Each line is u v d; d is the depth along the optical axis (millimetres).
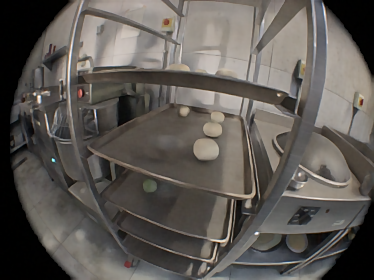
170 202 452
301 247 532
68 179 821
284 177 183
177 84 204
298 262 494
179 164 346
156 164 333
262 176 491
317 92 129
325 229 342
